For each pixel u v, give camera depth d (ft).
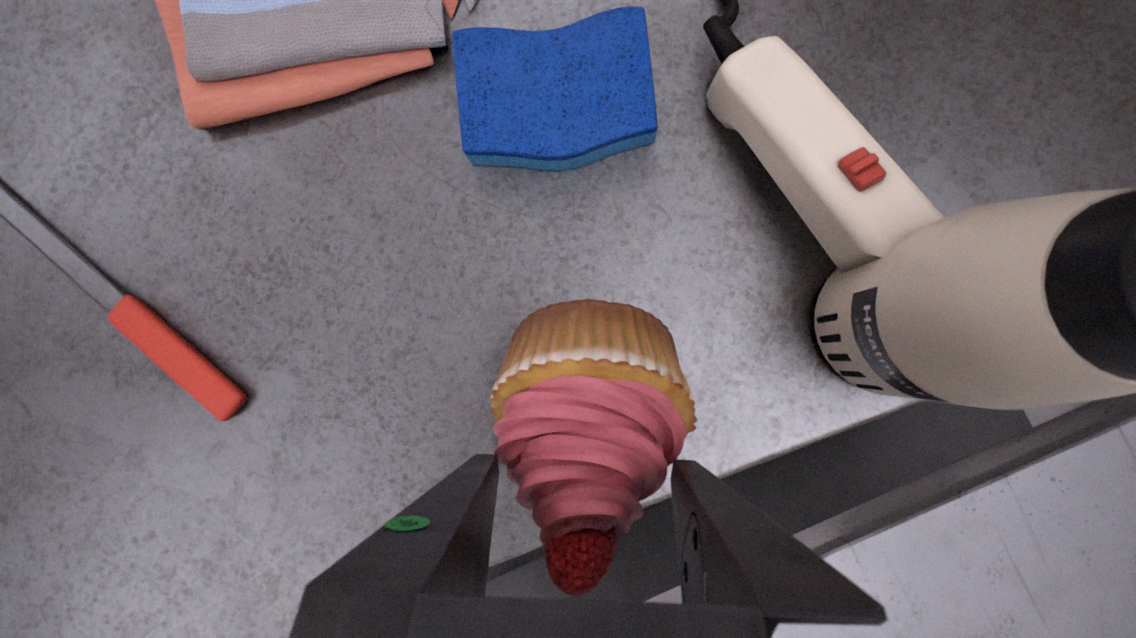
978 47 1.142
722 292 1.146
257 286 1.212
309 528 1.174
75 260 1.217
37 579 1.206
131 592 1.191
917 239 0.785
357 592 0.345
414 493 1.164
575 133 1.095
